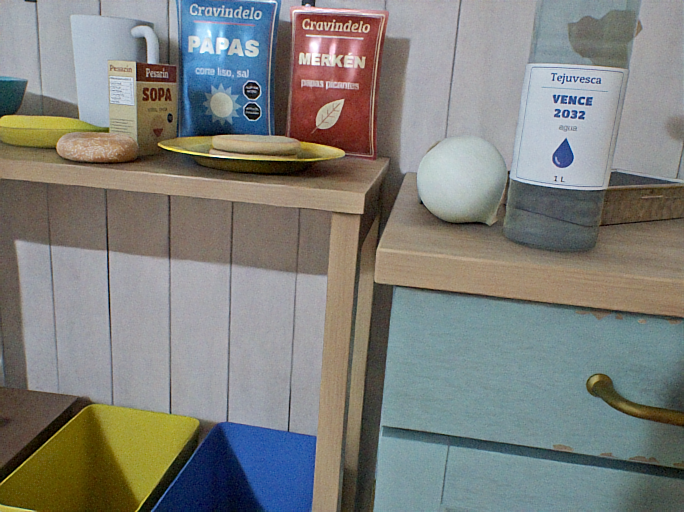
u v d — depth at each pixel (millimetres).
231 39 838
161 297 1053
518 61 873
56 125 733
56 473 971
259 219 991
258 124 875
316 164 785
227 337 1054
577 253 509
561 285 467
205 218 1004
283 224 987
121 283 1058
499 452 529
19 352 1125
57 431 1012
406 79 902
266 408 1077
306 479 1027
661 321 478
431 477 543
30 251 1068
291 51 855
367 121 846
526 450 535
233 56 842
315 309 1015
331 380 671
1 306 1106
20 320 1107
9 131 743
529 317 493
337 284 642
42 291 1085
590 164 485
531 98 496
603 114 476
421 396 525
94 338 1094
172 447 1054
